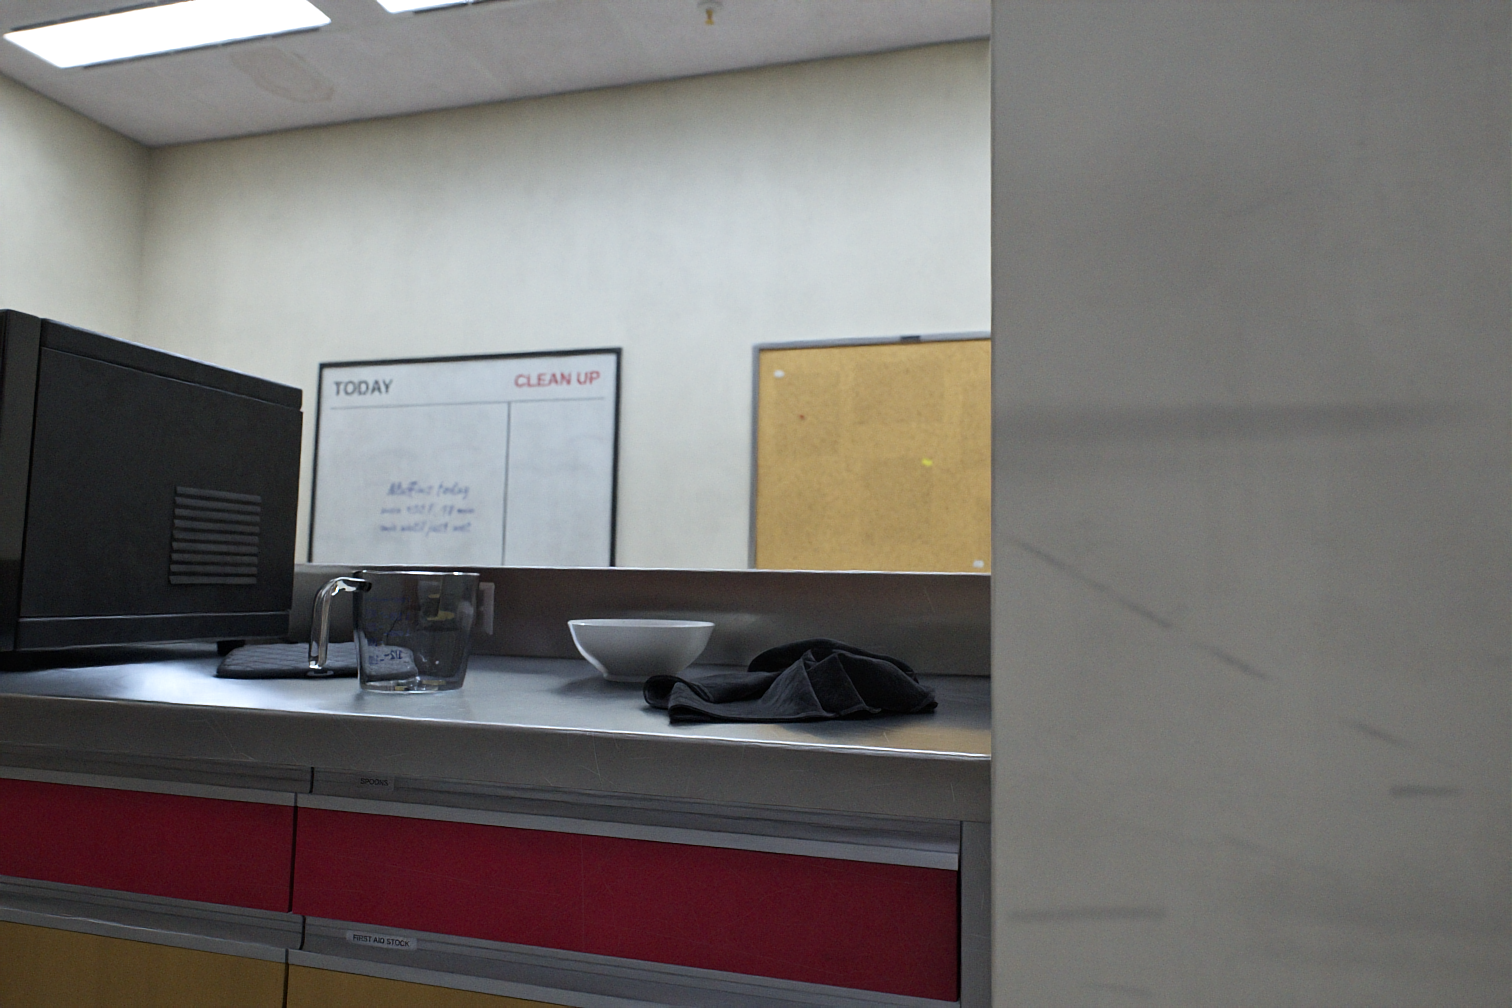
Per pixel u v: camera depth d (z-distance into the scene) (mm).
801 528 3109
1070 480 485
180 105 3642
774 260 3226
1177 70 488
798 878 642
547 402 3397
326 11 3017
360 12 3021
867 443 3075
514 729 684
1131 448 479
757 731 677
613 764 661
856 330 3129
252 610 1253
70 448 1018
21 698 809
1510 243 442
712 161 3319
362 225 3693
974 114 3085
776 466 3150
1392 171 458
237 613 1231
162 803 787
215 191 3903
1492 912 422
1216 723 458
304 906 743
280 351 3747
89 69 3394
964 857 605
